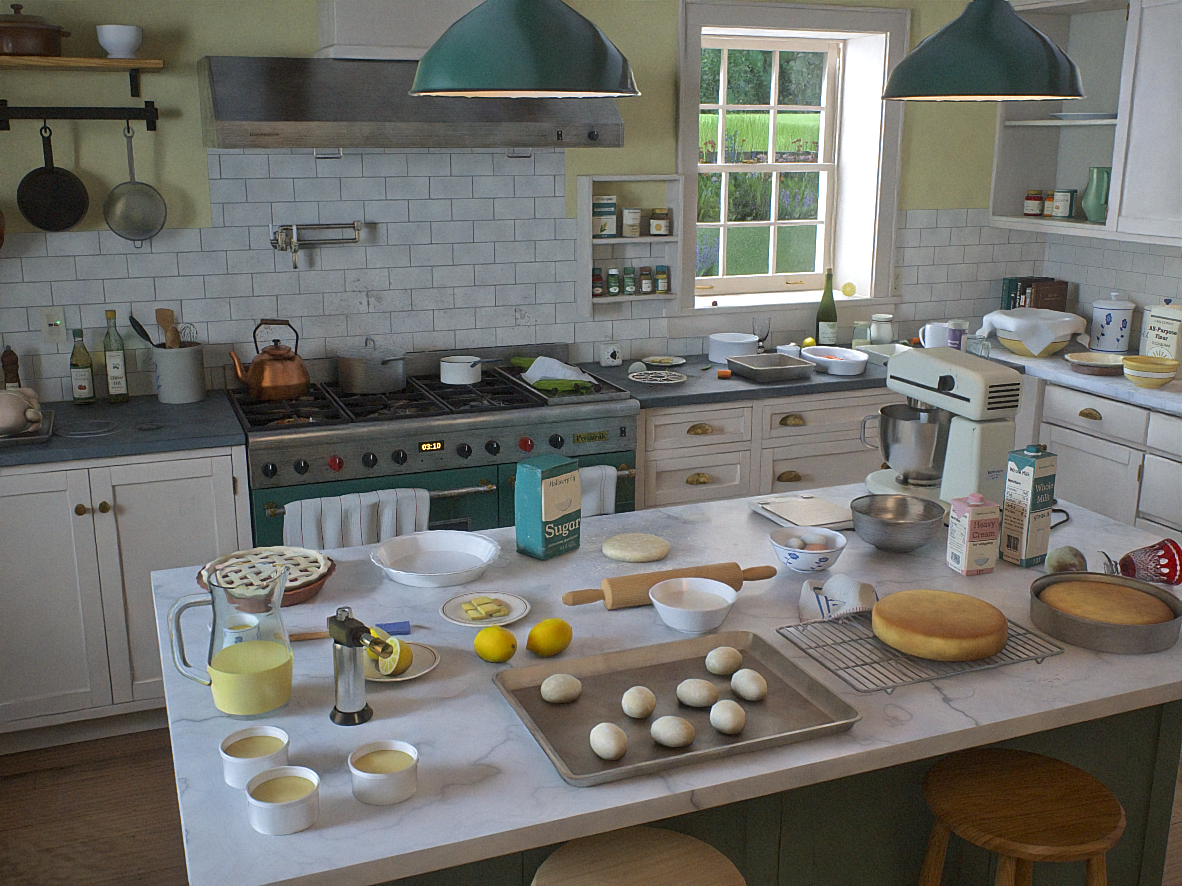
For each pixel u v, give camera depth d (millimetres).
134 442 3251
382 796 1484
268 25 3731
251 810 1430
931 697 1779
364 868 1375
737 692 1764
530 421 3643
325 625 2038
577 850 1870
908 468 2685
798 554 2246
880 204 4712
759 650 1924
